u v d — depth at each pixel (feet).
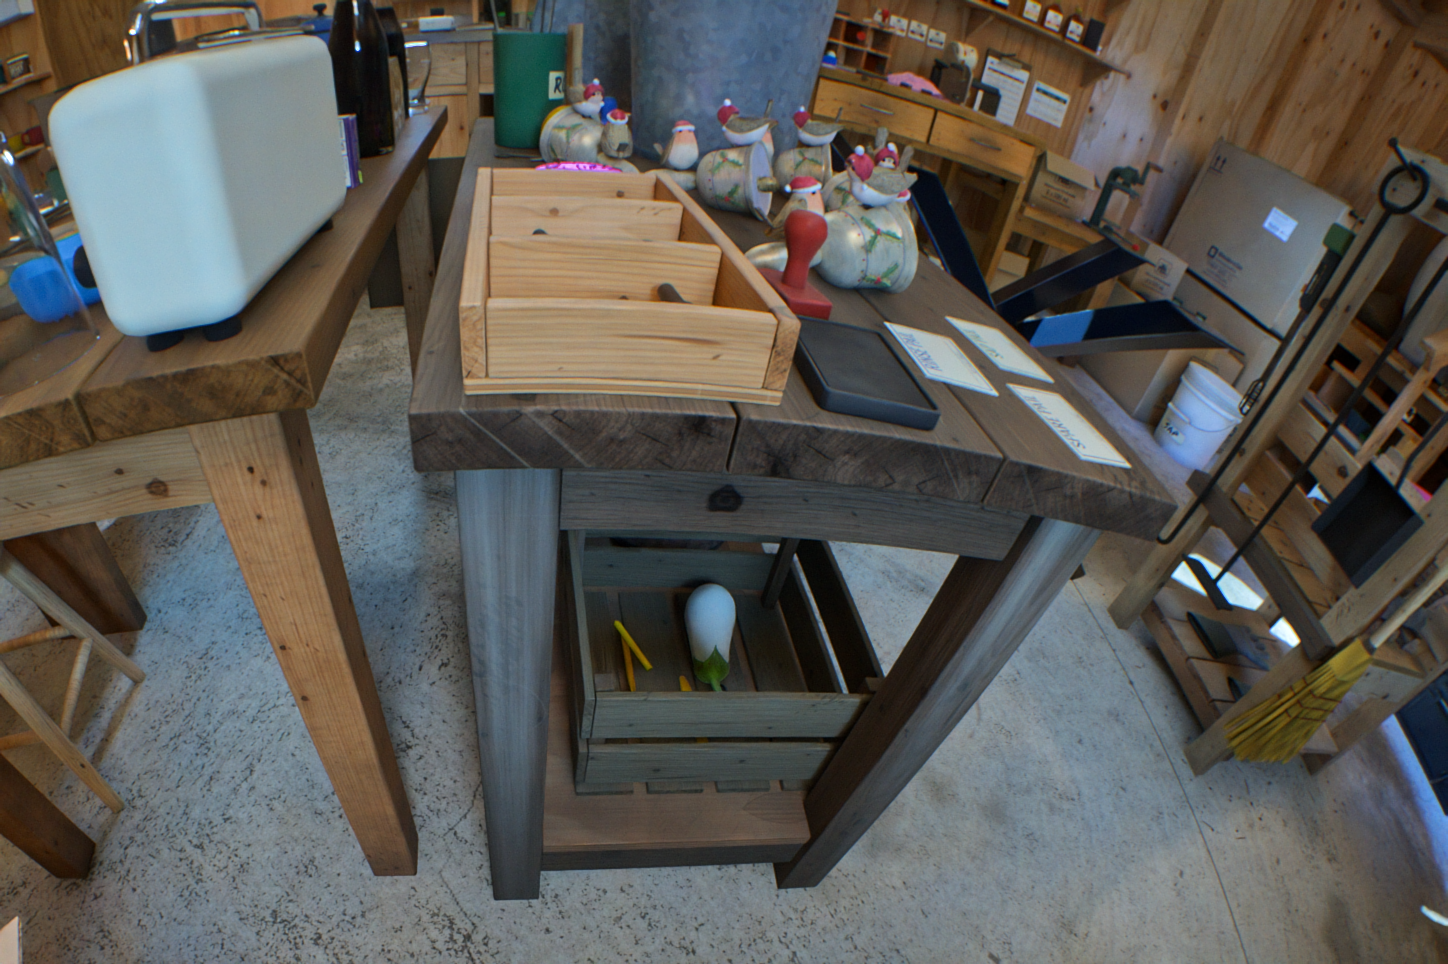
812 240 1.104
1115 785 3.500
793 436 1.049
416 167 1.963
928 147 4.871
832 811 2.556
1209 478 2.993
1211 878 3.181
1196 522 3.244
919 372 1.188
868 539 1.410
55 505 1.357
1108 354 6.499
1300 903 3.074
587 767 2.635
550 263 1.126
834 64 4.236
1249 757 2.984
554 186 1.499
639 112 2.098
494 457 1.092
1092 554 4.669
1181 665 3.699
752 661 3.156
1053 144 5.374
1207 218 4.792
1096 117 4.919
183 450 1.296
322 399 5.322
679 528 1.402
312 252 1.234
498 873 2.856
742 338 0.936
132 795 3.371
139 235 0.762
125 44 0.542
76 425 0.986
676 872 3.206
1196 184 4.689
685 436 1.059
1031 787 3.474
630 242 1.088
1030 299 4.089
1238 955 2.924
